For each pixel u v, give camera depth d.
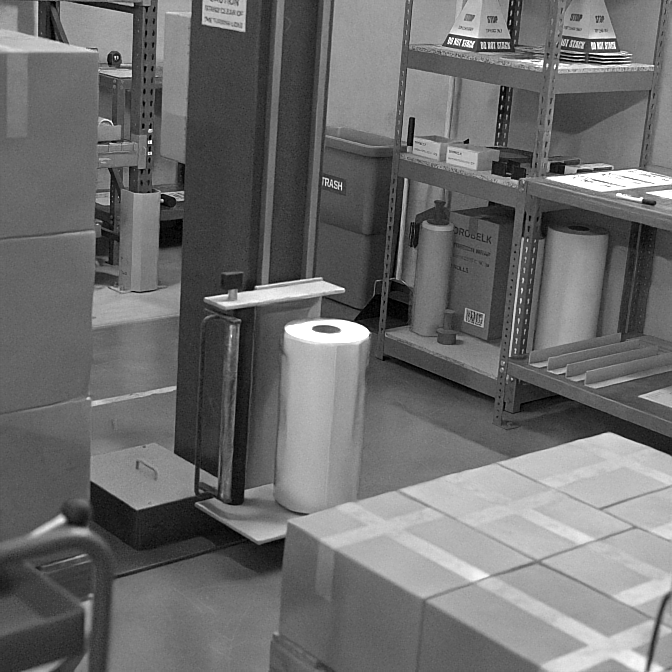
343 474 4.003
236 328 3.808
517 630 2.467
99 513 4.092
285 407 3.977
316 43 3.954
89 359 3.339
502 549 2.779
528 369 5.028
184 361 4.308
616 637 2.467
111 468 4.198
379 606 2.650
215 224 4.091
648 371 5.085
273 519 3.983
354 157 6.369
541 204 5.116
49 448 3.331
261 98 3.886
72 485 3.400
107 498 4.046
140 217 6.458
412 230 6.436
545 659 2.377
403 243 6.220
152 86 6.370
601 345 5.315
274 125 3.907
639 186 4.918
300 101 3.976
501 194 5.218
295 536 2.824
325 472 3.976
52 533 1.632
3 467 3.264
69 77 3.112
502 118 5.975
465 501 2.994
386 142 6.550
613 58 5.236
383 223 6.443
